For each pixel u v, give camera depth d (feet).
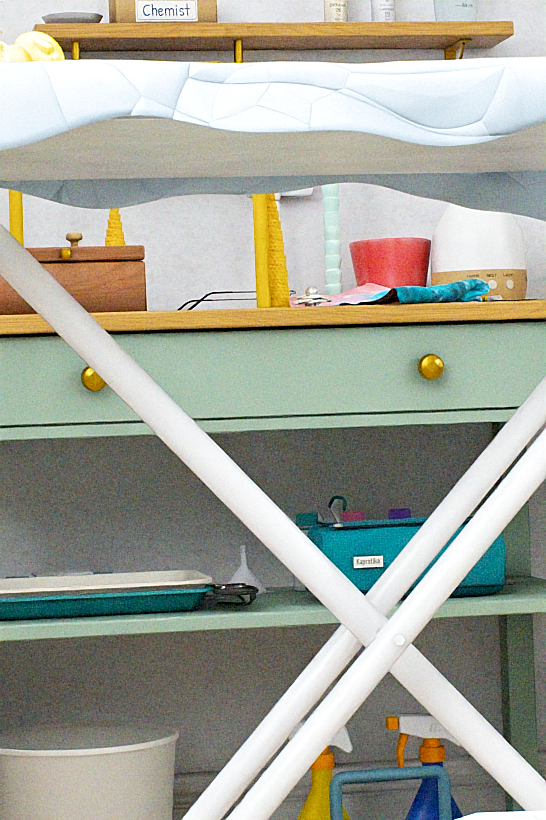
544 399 5.672
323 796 9.644
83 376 8.788
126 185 6.009
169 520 10.282
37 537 10.178
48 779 8.970
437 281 9.895
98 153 5.344
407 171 6.028
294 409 9.011
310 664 5.592
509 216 9.892
